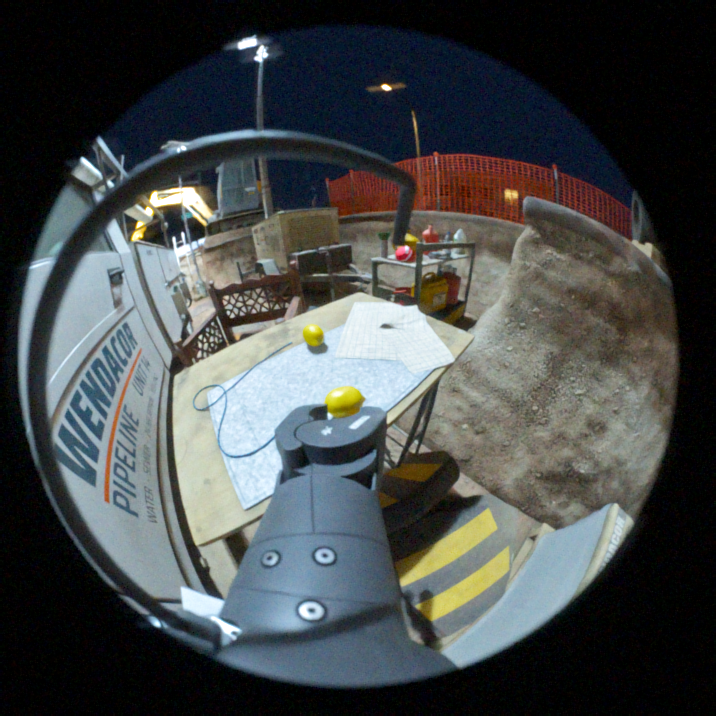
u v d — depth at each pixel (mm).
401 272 3222
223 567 298
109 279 390
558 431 544
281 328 639
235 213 4340
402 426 1162
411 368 425
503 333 793
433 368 420
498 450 762
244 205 4212
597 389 401
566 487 426
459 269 2486
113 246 423
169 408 1366
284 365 471
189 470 247
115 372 375
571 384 524
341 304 757
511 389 760
